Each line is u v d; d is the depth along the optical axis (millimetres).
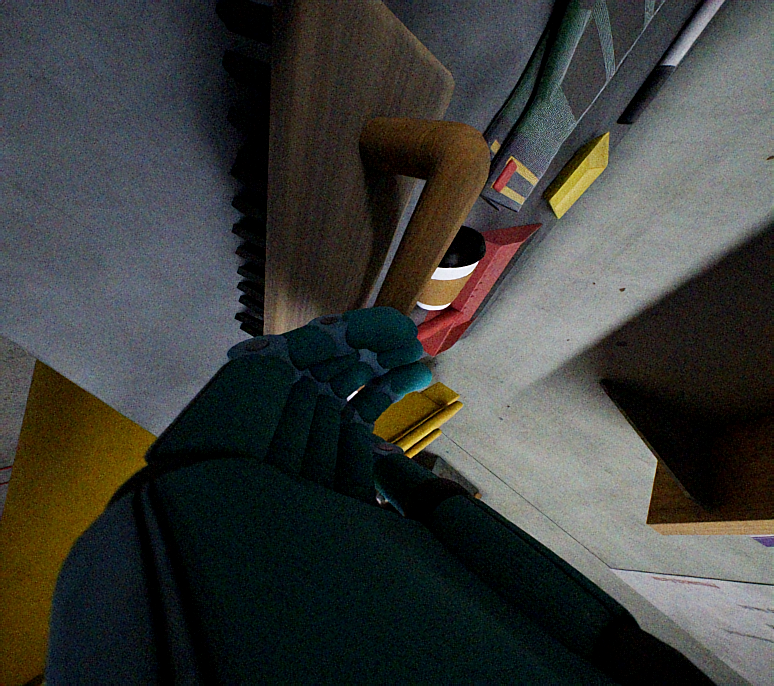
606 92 238
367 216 114
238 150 113
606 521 618
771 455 297
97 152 91
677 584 560
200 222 125
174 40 83
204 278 147
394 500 80
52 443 374
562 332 493
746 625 497
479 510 63
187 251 131
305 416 64
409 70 81
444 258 200
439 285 234
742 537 438
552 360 531
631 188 347
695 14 223
